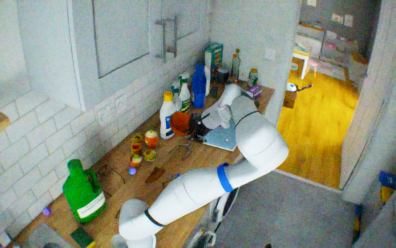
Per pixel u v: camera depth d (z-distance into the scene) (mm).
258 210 2198
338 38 5337
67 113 1033
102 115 1227
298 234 1968
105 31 682
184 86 1640
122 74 807
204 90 1741
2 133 746
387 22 1724
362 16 4913
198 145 1467
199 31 1196
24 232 903
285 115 3515
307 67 4707
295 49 4537
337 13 5241
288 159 2765
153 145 1427
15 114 783
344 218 2067
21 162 858
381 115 1736
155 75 1579
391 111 1618
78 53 612
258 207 2226
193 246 1223
